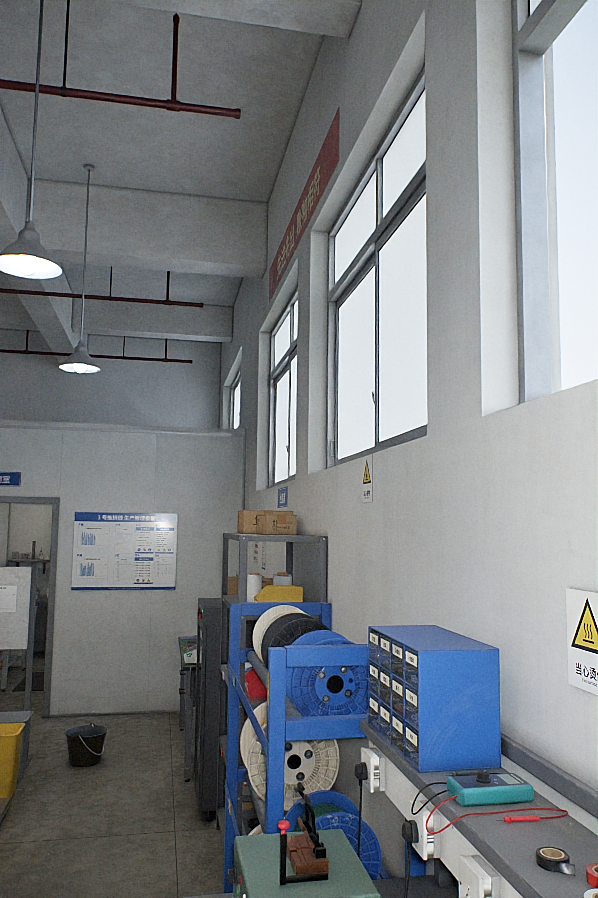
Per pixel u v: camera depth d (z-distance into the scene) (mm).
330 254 4267
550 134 2026
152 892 3536
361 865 1725
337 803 2470
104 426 7054
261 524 3815
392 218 3083
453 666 1615
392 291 3105
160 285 8399
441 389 2182
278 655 2153
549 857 1139
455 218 2117
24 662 8809
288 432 5521
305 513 4176
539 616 1579
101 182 5881
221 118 4934
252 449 6755
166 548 7048
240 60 4316
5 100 4755
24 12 3933
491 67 2009
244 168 5621
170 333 8974
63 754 5628
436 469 2200
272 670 2145
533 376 1900
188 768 5065
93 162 5557
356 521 3081
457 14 2153
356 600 3041
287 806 2982
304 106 4637
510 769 1685
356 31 3357
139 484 7066
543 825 1306
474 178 1993
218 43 4166
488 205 1963
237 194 6064
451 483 2083
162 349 10794
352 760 3022
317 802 2456
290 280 5162
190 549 7102
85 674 6790
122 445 7070
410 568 2400
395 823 2465
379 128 3179
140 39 4140
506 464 1753
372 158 3407
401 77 2817
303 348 4402
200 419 10803
